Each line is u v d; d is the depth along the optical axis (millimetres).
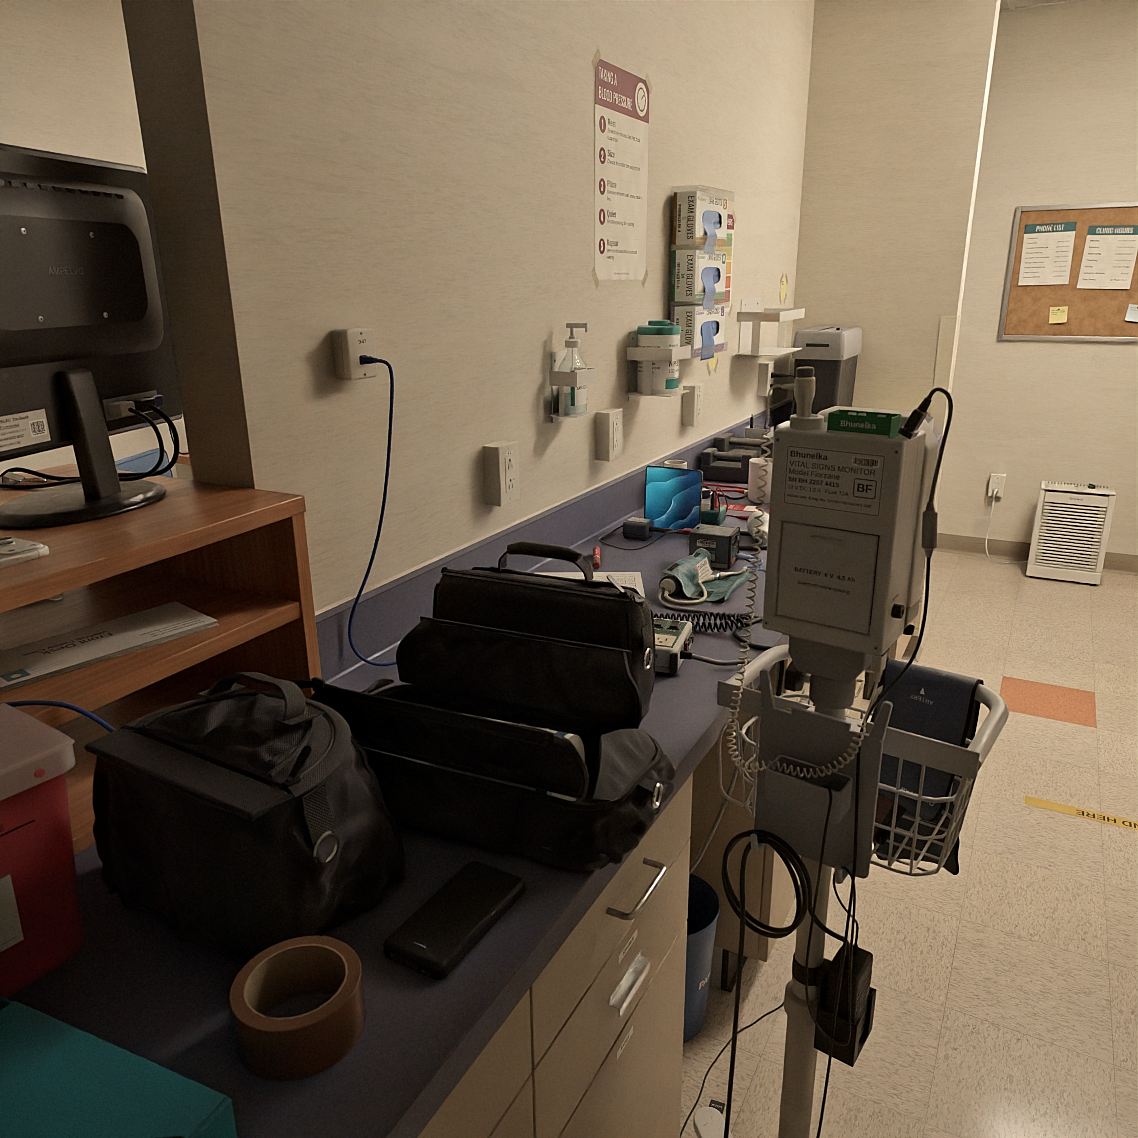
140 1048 709
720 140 2508
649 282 2221
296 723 818
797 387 910
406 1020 732
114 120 3668
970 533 4856
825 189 3248
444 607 1225
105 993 764
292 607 1171
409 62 1348
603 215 1956
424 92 1387
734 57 2514
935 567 4680
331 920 815
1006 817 2543
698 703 1263
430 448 1524
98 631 1070
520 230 1677
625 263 2085
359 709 985
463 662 1131
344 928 835
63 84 3472
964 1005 1898
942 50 2967
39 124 3413
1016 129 4259
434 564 1555
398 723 985
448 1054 700
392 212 1360
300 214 1201
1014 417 4600
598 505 2082
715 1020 1863
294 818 765
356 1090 670
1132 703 3203
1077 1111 1662
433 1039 713
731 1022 1857
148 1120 599
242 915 754
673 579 1673
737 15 2489
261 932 758
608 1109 1111
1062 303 4353
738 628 1498
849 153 3179
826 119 3184
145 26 1064
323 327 1266
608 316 2048
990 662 3544
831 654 968
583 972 976
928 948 2056
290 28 1145
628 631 1118
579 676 1069
